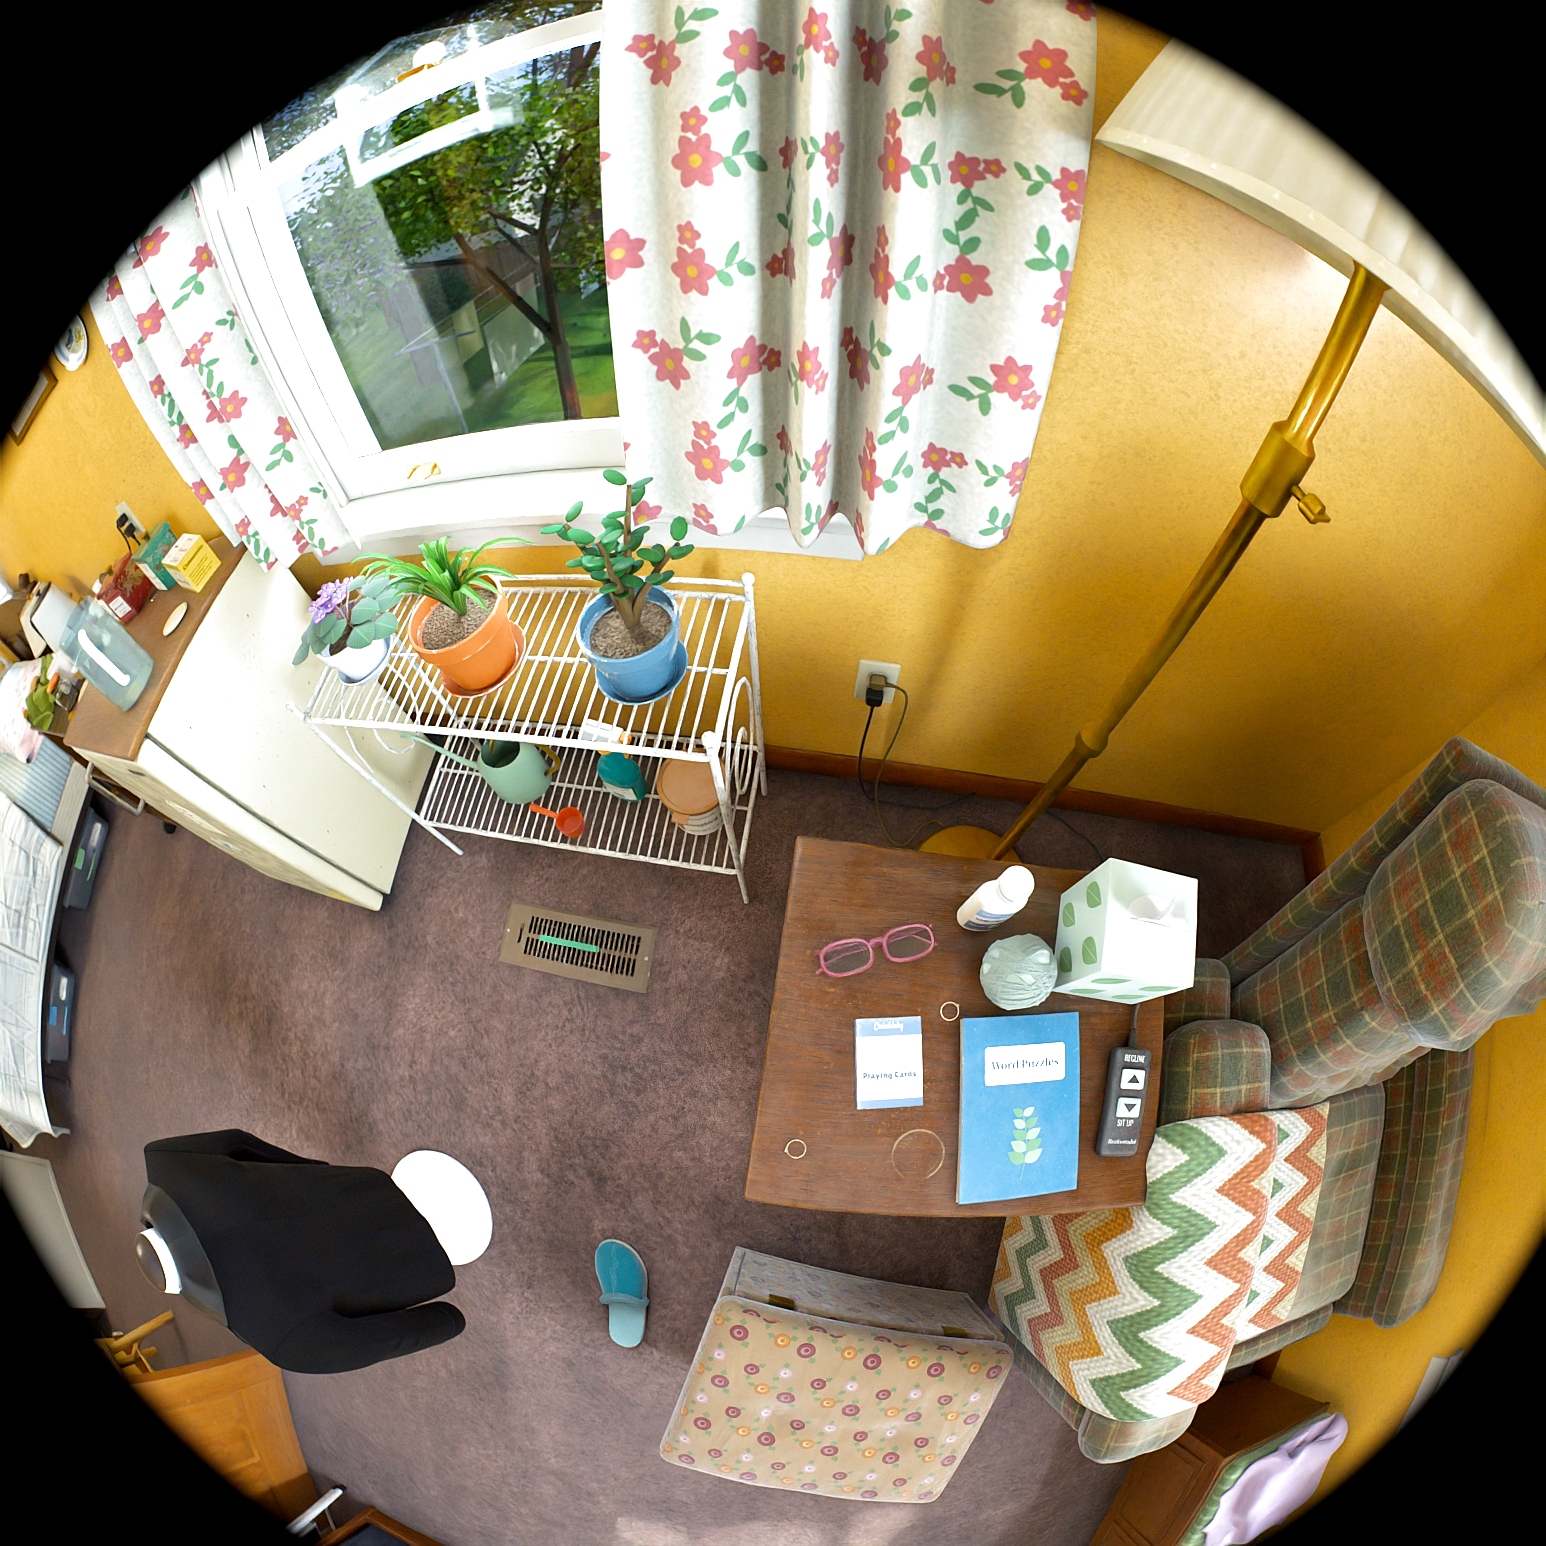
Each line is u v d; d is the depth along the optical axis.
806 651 1.012
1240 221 0.219
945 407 0.505
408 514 0.742
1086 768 1.200
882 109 0.207
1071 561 0.722
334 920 1.247
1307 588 0.609
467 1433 0.729
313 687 0.909
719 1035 1.172
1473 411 0.202
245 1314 0.304
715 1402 0.576
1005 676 0.982
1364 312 0.136
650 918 1.265
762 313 0.429
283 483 0.546
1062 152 0.199
